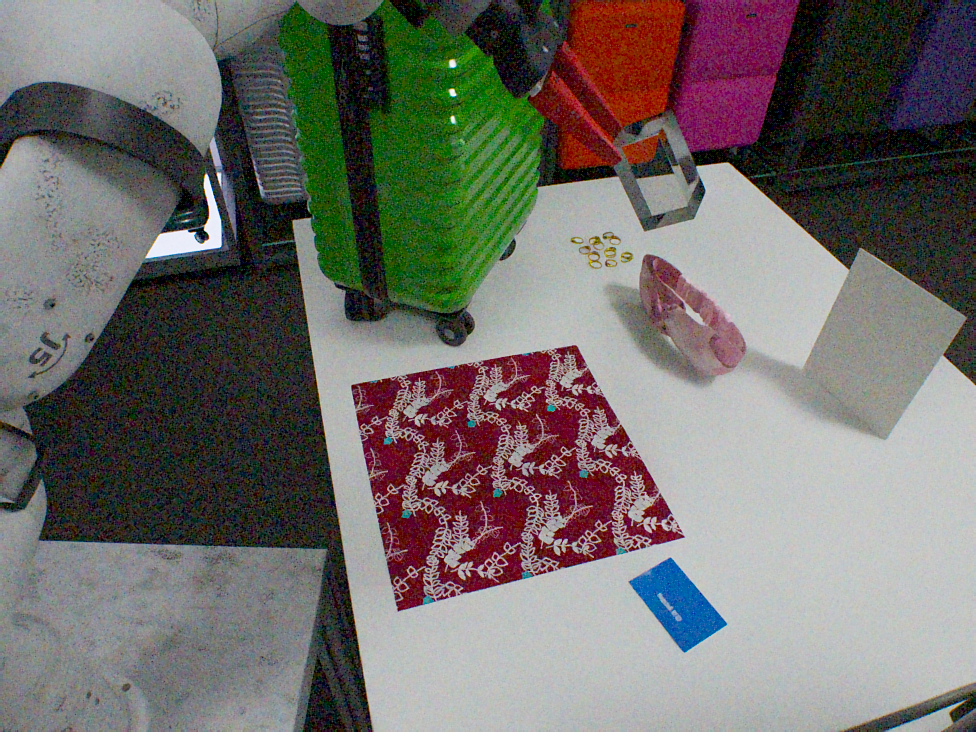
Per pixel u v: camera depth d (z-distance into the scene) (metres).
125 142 0.260
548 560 0.744
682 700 0.639
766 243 1.200
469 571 0.733
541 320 1.038
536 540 0.762
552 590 0.719
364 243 0.873
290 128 2.468
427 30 0.656
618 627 0.691
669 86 2.892
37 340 0.279
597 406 0.910
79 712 0.557
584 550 0.753
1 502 0.485
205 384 2.284
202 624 0.729
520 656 0.668
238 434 2.129
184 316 2.537
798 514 0.791
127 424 2.151
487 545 0.756
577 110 0.560
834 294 1.097
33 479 0.497
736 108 2.933
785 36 2.760
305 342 2.442
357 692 1.017
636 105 2.766
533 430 0.878
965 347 2.475
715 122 2.952
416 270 0.874
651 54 2.629
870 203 3.211
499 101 0.827
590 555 0.749
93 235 0.278
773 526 0.779
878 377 0.855
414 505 0.793
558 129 2.798
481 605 0.706
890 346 0.826
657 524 0.779
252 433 2.133
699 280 1.118
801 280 1.123
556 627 0.690
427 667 0.659
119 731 0.620
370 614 0.697
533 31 0.543
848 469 0.840
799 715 0.629
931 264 2.855
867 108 3.126
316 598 0.754
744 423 0.893
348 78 0.718
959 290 2.727
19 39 0.252
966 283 2.762
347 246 0.891
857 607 0.708
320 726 1.517
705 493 0.812
